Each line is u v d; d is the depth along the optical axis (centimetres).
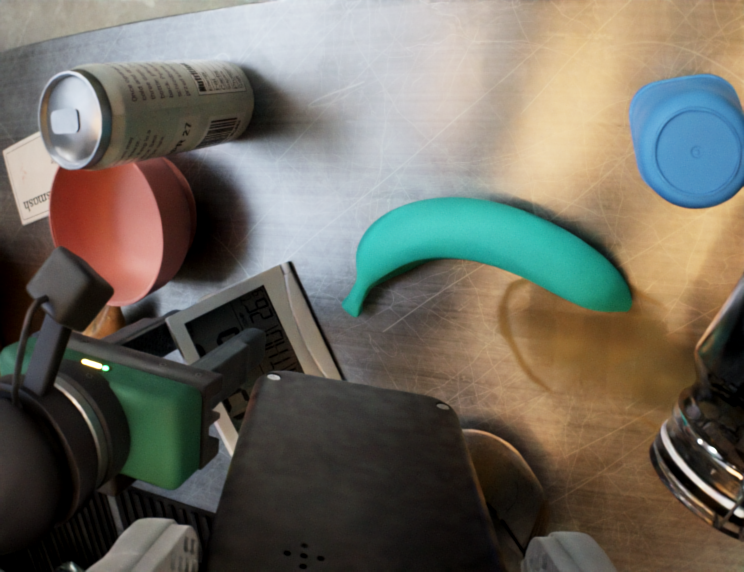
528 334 41.8
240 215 47.2
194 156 47.3
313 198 44.7
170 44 45.5
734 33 32.4
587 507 43.7
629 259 38.2
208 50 44.4
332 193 44.0
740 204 34.9
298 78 42.6
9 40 170.4
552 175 38.5
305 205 45.0
